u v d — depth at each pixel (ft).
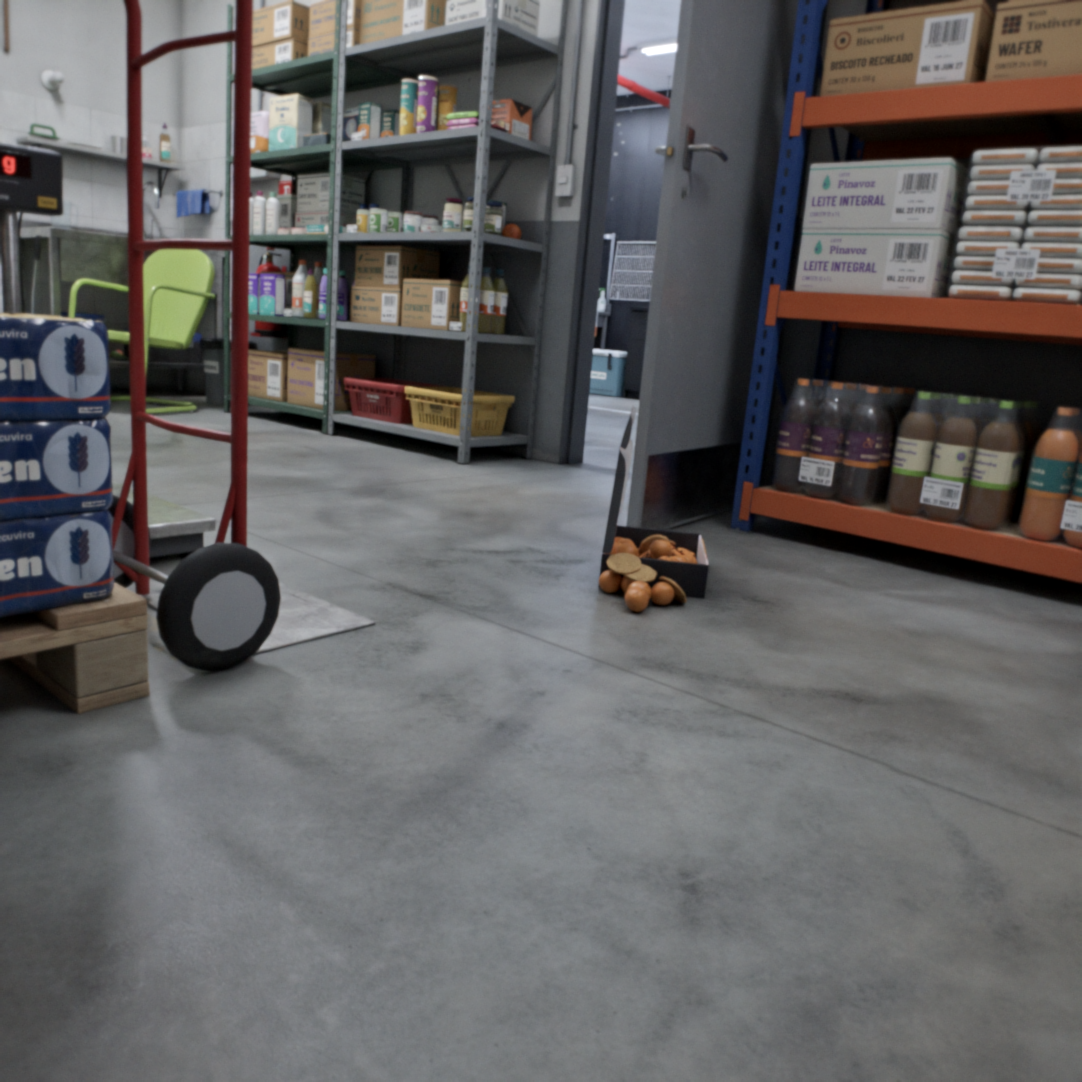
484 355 13.014
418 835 3.137
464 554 7.071
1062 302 6.854
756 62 8.172
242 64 3.974
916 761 4.050
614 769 3.746
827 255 8.006
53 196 6.452
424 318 12.046
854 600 6.690
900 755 4.100
